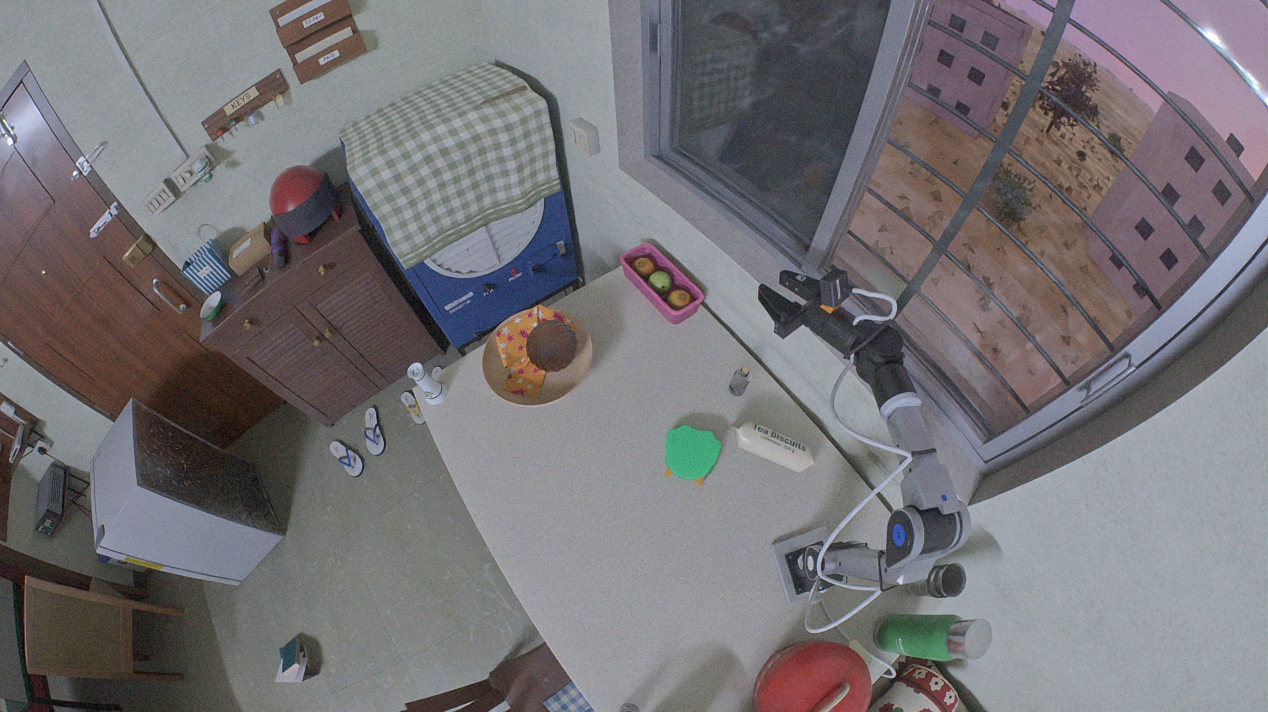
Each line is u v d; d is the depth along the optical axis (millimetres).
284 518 1530
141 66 483
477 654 1263
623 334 1033
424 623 1320
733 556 755
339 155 1241
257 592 1331
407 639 1283
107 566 999
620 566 762
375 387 1756
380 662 1225
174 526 922
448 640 1288
